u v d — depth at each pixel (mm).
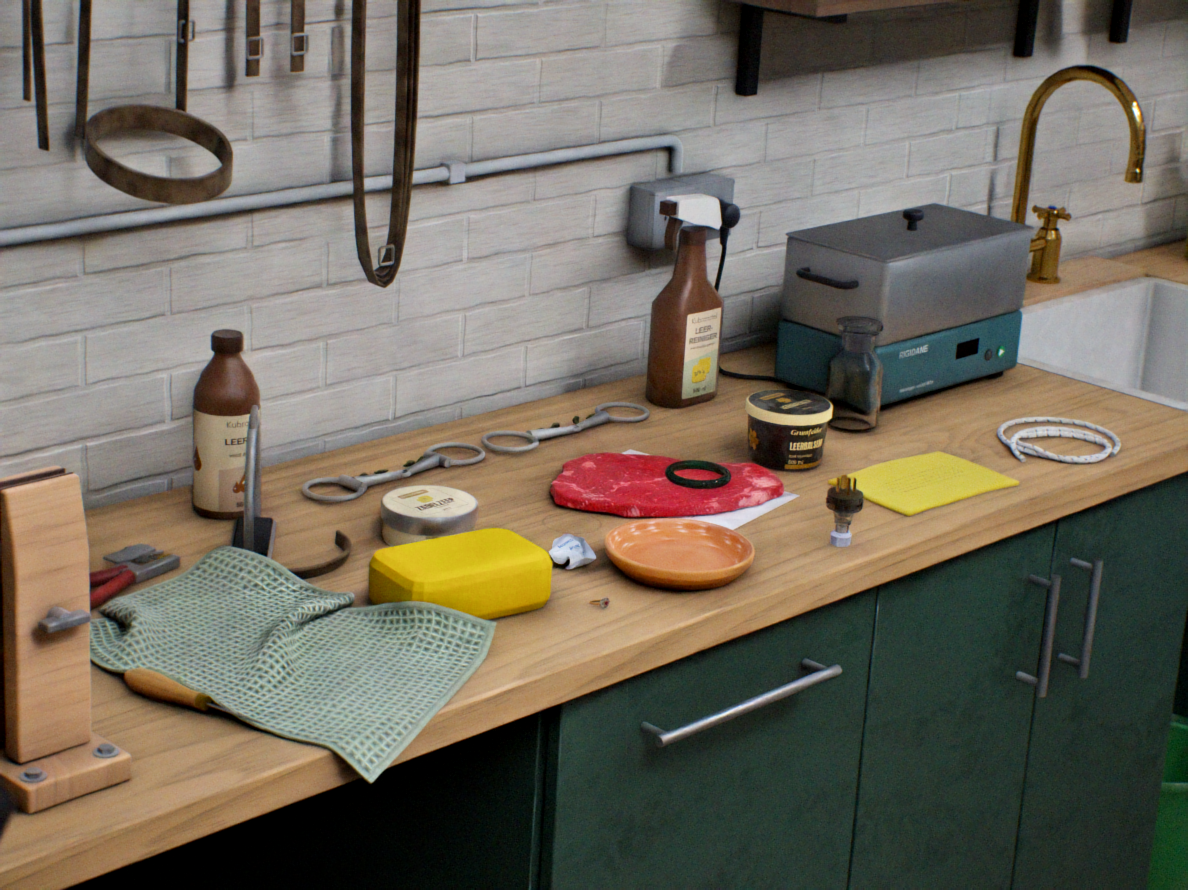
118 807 1938
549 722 2316
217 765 2018
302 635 2278
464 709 2168
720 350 3071
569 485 2685
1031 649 2914
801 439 2814
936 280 3060
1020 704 2930
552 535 2582
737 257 3275
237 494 2561
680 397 3033
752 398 2852
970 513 2724
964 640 2797
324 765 2057
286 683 2171
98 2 2432
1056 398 3173
